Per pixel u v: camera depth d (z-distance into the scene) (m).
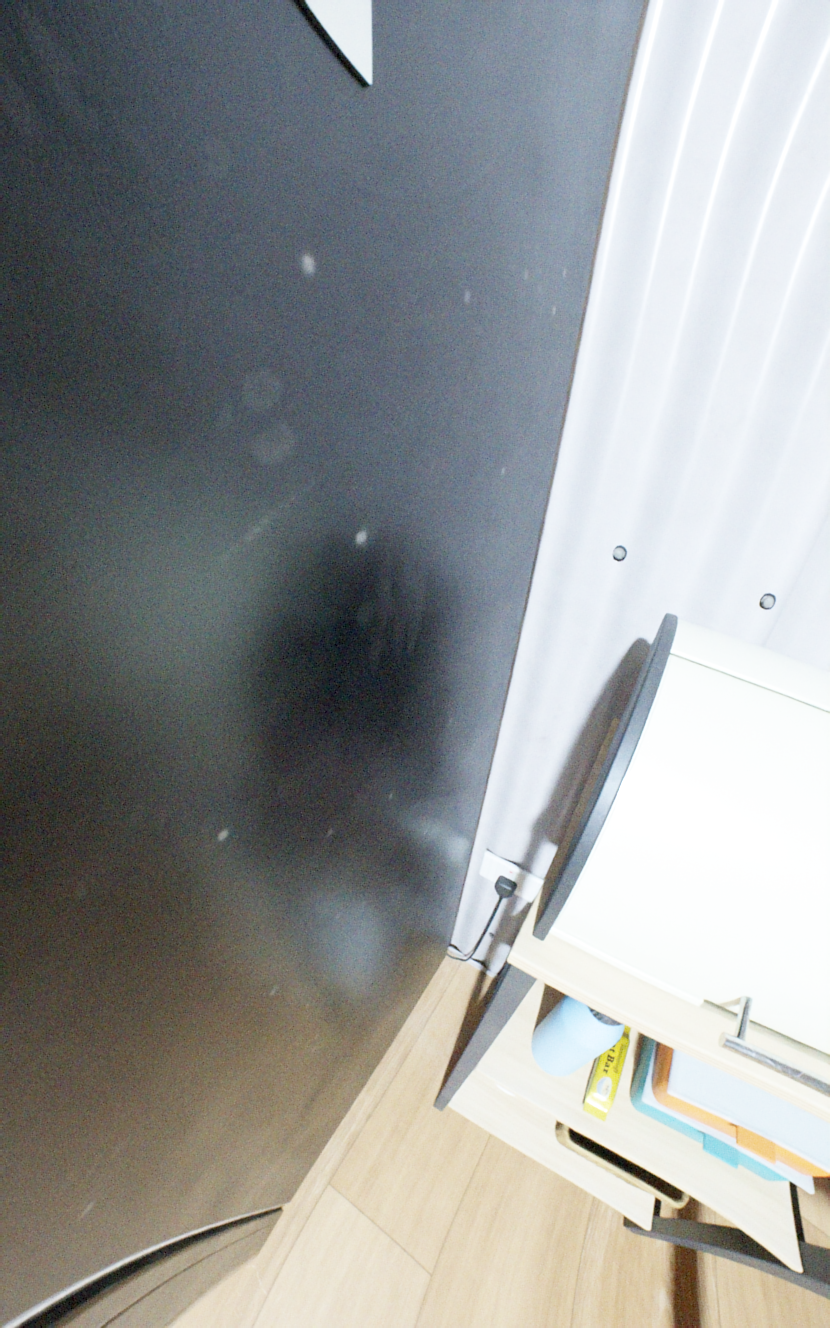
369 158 0.116
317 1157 0.631
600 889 0.246
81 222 0.070
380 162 0.120
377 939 0.450
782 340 0.296
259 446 0.134
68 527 0.093
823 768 0.217
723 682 0.257
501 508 0.326
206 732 0.158
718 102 0.243
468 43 0.127
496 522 0.328
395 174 0.127
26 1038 0.119
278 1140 0.405
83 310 0.077
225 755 0.171
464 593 0.324
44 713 0.102
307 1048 0.380
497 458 0.289
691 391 0.341
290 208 0.104
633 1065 0.488
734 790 0.222
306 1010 0.343
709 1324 0.550
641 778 0.237
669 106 0.251
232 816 0.186
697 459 0.360
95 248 0.074
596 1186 0.593
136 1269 0.237
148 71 0.070
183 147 0.078
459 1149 0.708
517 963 0.281
